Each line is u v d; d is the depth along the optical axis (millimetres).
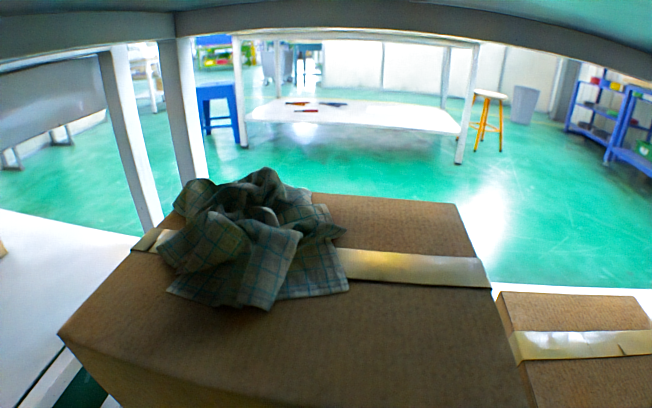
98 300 253
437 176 1759
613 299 407
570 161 2203
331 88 4784
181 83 529
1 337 459
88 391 573
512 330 379
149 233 354
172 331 233
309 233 345
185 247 318
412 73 4457
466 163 1975
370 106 2416
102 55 512
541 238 1214
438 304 271
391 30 435
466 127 1794
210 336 233
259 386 198
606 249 1132
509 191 1622
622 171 2117
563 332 361
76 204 1389
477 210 1419
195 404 223
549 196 1589
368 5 418
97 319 233
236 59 1791
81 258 732
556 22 377
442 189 1608
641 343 320
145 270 298
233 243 301
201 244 297
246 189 365
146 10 409
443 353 224
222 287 279
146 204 703
